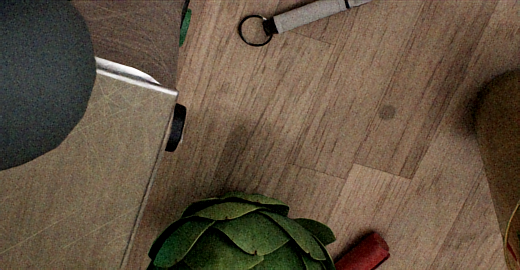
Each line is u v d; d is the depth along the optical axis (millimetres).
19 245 360
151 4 388
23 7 105
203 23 543
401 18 547
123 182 348
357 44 554
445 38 554
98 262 365
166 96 332
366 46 554
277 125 577
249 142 582
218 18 542
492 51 559
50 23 106
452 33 553
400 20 547
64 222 355
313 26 547
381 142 586
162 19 383
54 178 346
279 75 561
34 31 104
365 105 573
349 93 569
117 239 360
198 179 594
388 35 552
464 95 573
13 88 103
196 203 530
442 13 546
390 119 579
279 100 569
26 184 347
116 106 333
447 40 555
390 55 558
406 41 554
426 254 629
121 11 370
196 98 566
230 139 581
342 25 547
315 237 534
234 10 540
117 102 332
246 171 592
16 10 104
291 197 603
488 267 637
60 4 109
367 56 558
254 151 585
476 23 550
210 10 540
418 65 562
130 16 369
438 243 625
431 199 608
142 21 369
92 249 362
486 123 540
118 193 350
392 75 564
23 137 107
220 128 577
